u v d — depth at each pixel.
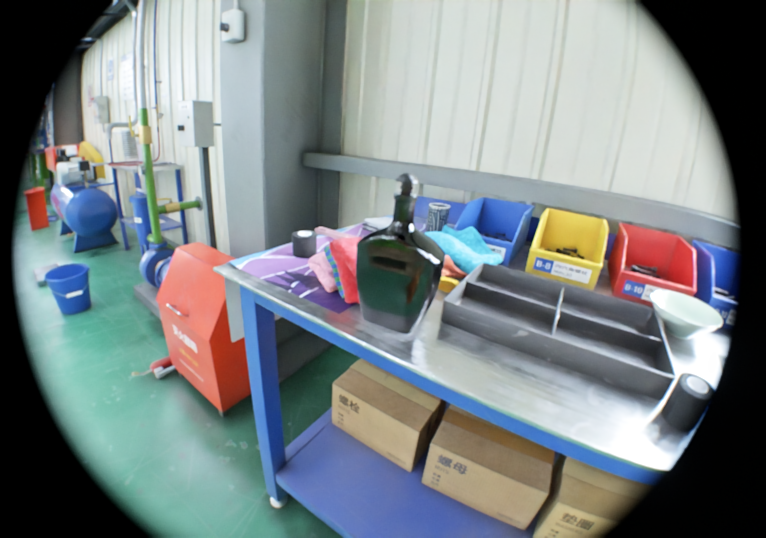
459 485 0.770
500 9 0.990
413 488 0.821
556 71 0.945
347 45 1.358
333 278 0.573
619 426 0.309
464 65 1.115
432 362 0.405
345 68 1.392
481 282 0.644
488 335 0.455
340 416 0.979
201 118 1.429
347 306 0.520
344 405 0.951
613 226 0.981
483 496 0.739
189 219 2.590
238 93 1.116
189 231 2.642
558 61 0.934
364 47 1.314
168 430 1.108
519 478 0.682
